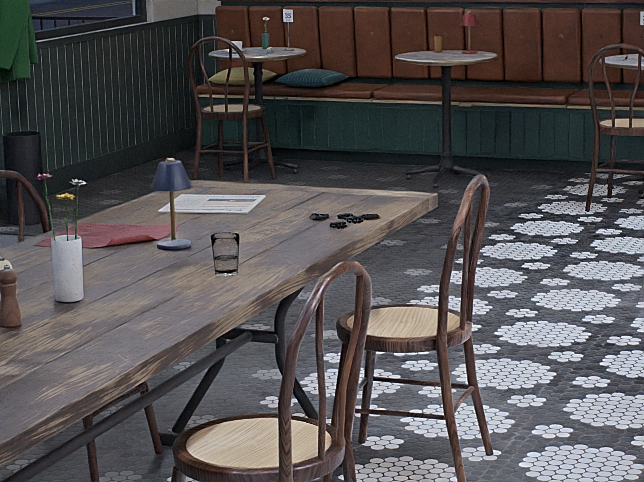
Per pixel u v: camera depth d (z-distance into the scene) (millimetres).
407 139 9998
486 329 6279
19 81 8955
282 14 10509
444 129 9415
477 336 6183
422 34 10162
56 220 8592
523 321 6382
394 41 10249
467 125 9828
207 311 3681
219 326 3625
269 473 3503
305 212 4792
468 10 9997
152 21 10372
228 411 5353
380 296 6827
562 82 9942
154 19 10383
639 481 4642
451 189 9225
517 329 6269
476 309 6580
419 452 4922
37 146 8442
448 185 9352
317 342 3447
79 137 9595
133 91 10175
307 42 10483
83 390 3111
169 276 4025
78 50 9522
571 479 4669
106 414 5351
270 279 3972
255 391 5562
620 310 6515
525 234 7983
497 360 5863
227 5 10748
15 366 3280
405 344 4507
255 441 3708
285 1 10580
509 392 5488
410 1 10212
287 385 3404
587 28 9742
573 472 4725
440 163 9466
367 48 10336
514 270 7237
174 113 10716
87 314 3676
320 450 3558
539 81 9987
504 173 9703
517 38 9931
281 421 3434
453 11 10034
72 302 3789
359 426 5000
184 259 4210
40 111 9176
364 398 4955
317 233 4496
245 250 4300
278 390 5567
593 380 5600
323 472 3575
